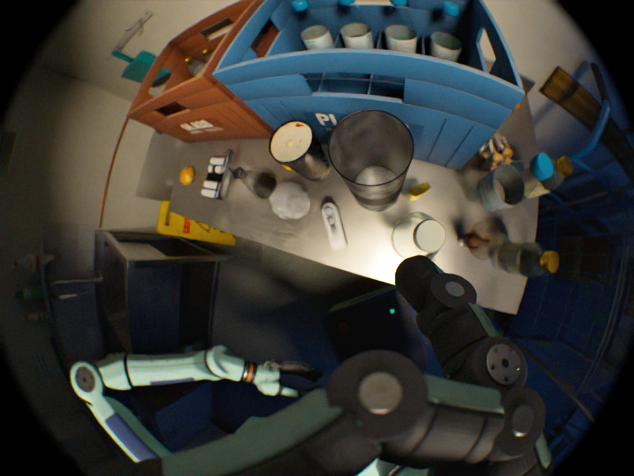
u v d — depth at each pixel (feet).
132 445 0.413
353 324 3.321
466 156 0.912
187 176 1.813
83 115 1.731
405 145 0.791
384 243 1.308
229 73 0.717
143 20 0.747
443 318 0.226
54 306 1.651
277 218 1.559
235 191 1.705
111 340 3.068
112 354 2.413
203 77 0.764
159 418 2.962
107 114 2.293
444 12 0.512
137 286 2.610
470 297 0.233
